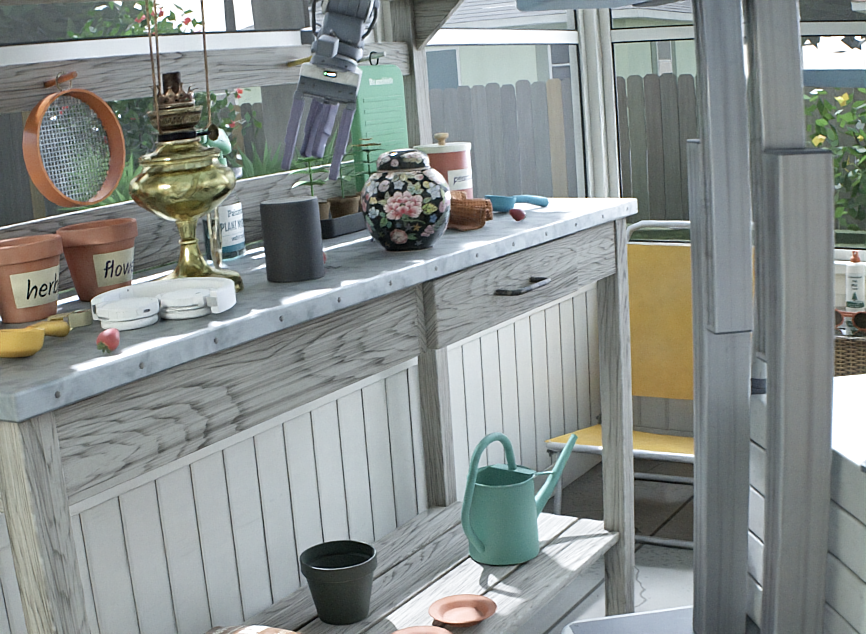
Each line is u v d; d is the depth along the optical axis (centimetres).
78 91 165.8
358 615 217.8
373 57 226.7
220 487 222.0
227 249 187.9
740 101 167.7
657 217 960.6
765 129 149.3
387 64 237.8
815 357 152.8
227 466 222.7
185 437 136.8
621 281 233.8
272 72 209.0
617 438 243.1
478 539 235.9
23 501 118.8
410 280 167.4
